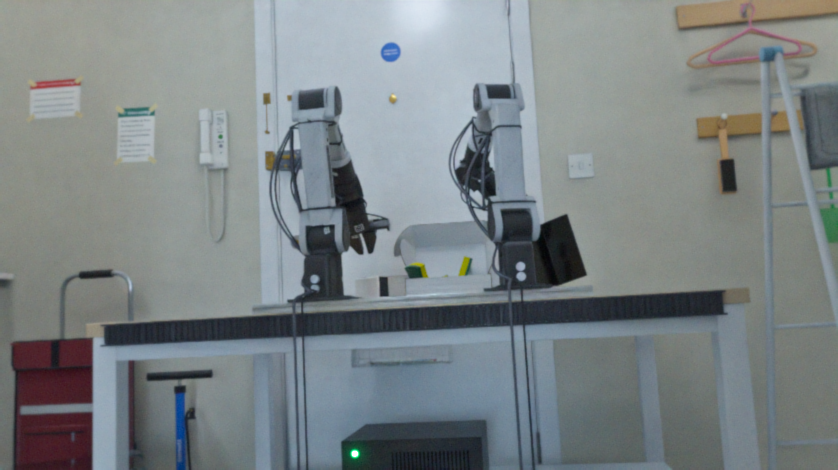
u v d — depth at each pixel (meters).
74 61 2.808
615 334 1.337
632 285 2.452
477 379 2.484
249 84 2.707
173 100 2.738
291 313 1.413
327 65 2.681
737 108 2.475
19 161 2.788
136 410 2.618
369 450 1.828
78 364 2.313
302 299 1.353
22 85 2.824
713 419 2.372
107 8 2.816
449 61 2.625
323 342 1.408
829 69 2.452
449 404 2.486
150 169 2.717
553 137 2.543
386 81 2.646
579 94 2.548
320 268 1.429
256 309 1.439
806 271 2.388
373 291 1.964
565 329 1.350
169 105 2.737
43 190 2.762
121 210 2.713
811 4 2.466
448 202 2.567
